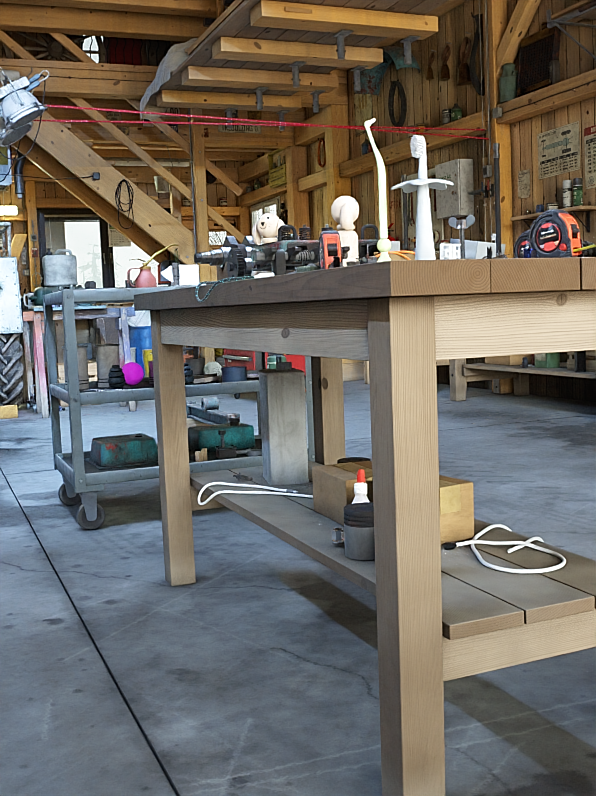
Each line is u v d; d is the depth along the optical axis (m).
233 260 2.277
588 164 6.290
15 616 2.295
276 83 6.925
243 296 1.673
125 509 3.517
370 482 1.877
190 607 2.318
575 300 1.351
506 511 3.224
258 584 2.490
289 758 1.513
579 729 1.567
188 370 3.321
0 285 6.888
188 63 6.600
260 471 2.566
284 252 1.786
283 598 2.361
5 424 6.524
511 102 6.821
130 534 3.114
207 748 1.559
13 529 3.251
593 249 1.524
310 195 10.745
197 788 1.427
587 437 4.828
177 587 2.491
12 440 5.647
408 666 1.272
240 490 2.307
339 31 5.643
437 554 1.276
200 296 1.927
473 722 1.615
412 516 1.256
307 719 1.656
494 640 1.343
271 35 6.001
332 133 9.604
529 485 3.654
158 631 2.150
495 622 1.311
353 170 9.353
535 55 6.613
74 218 11.904
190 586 2.496
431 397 1.253
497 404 6.520
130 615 2.273
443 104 7.941
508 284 1.217
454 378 6.817
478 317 1.289
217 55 6.085
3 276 6.910
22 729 1.655
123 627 2.187
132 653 2.015
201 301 1.849
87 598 2.423
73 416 3.106
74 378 3.097
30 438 5.707
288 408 2.342
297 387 2.341
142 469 3.215
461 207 7.583
